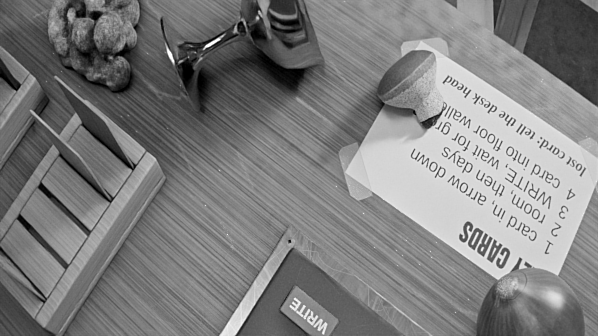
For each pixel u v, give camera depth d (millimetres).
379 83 535
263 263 494
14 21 585
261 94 539
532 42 1399
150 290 493
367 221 498
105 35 512
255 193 512
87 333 485
